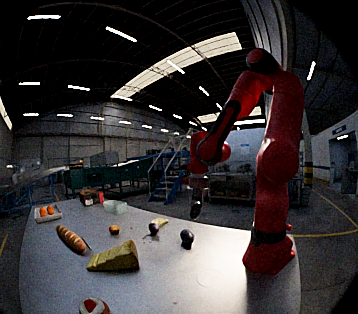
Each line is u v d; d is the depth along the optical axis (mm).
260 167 265
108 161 4569
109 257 369
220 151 423
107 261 356
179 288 287
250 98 364
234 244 468
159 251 485
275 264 264
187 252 466
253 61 250
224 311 180
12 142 7688
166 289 286
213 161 440
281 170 207
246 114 398
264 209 295
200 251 463
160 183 5021
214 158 432
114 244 530
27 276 181
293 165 192
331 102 2879
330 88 1923
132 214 932
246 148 3613
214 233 590
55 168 3473
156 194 4809
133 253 380
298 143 215
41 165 3061
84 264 362
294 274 193
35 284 172
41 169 3065
